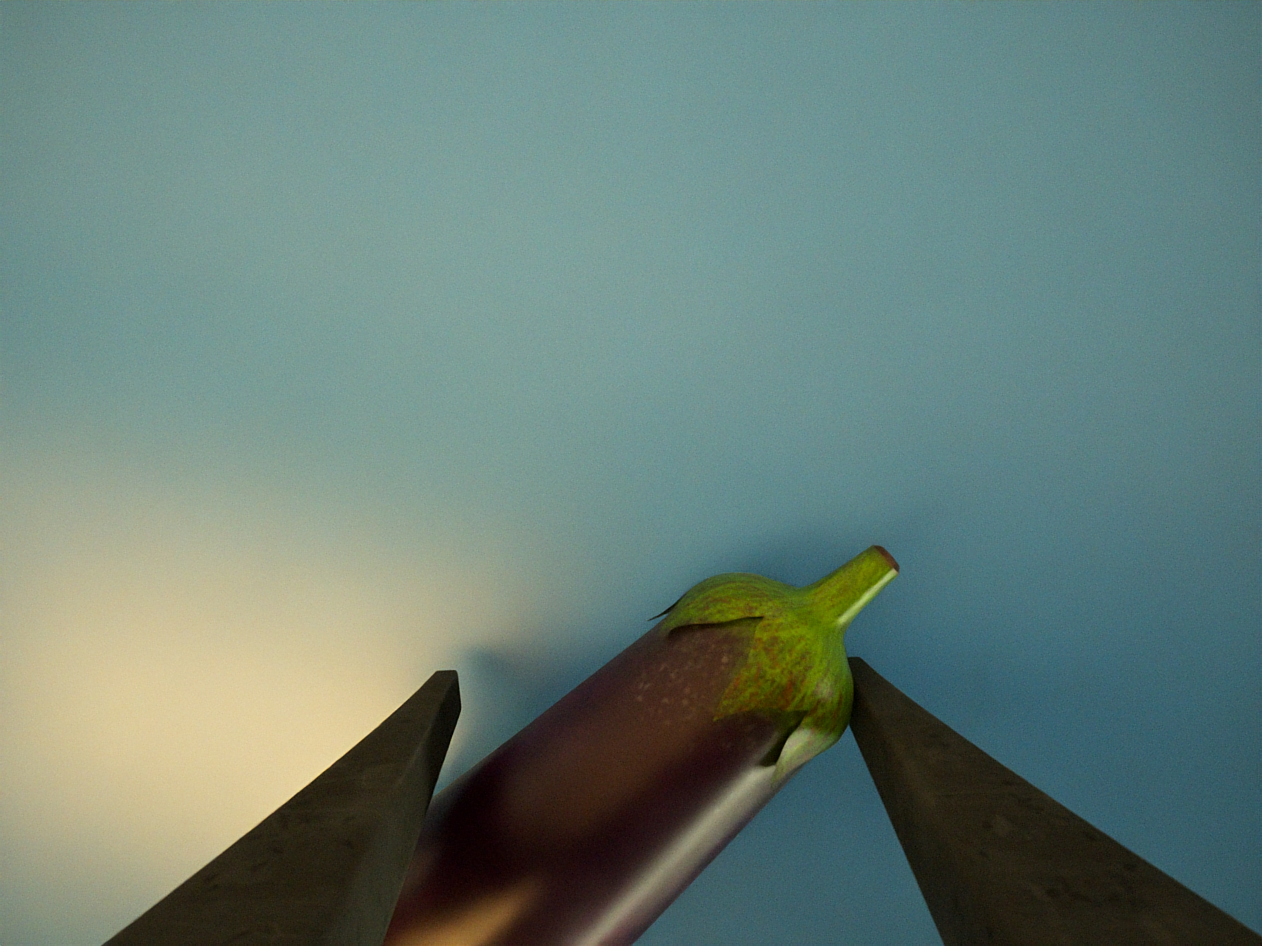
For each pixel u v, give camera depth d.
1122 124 0.164
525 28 0.165
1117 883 0.083
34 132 0.163
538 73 0.165
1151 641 0.157
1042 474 0.159
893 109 0.164
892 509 0.159
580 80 0.165
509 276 0.162
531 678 0.156
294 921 0.083
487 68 0.165
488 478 0.159
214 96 0.164
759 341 0.161
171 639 0.157
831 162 0.164
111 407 0.160
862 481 0.159
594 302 0.161
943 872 0.093
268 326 0.161
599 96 0.164
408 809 0.110
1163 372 0.161
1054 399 0.160
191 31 0.165
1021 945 0.076
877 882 0.154
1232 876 0.154
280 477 0.159
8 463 0.159
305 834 0.097
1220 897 0.154
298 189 0.163
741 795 0.117
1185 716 0.156
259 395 0.160
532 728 0.129
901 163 0.164
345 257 0.162
